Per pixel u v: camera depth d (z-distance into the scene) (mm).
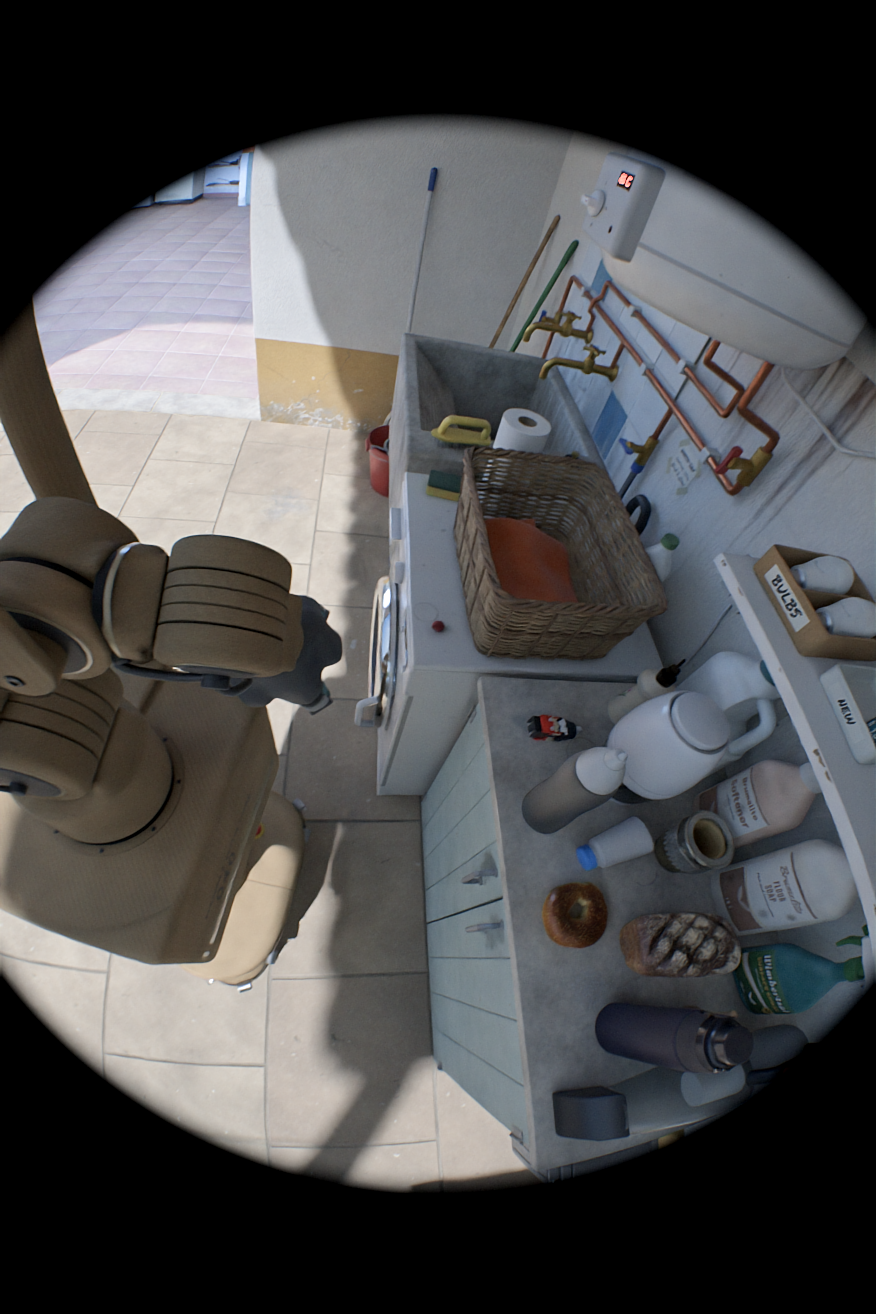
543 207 1825
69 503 242
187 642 233
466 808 982
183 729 601
